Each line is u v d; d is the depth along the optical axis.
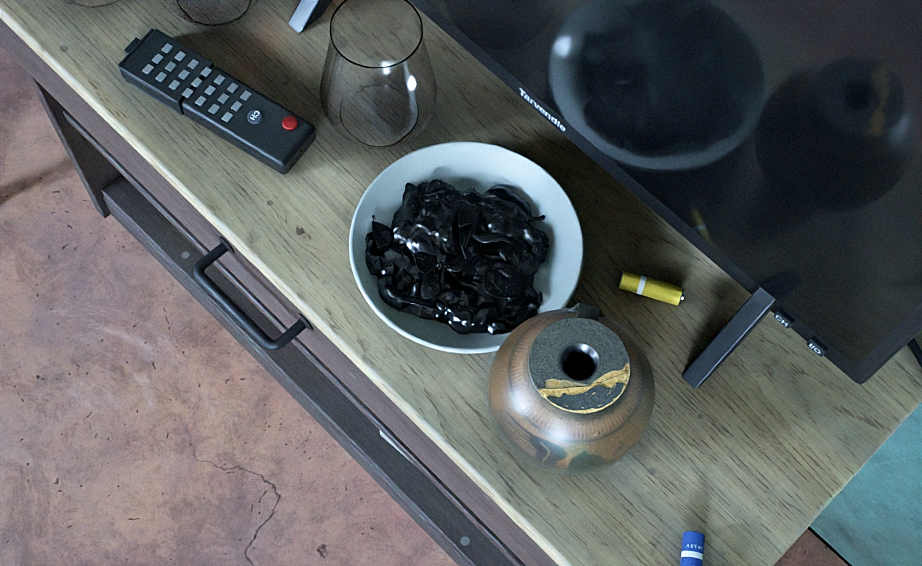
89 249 1.620
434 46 1.032
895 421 0.916
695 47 0.745
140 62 0.989
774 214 0.804
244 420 1.536
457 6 0.934
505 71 0.948
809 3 0.647
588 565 0.863
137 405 1.538
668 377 0.922
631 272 0.942
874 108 0.664
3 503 1.483
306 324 1.030
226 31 1.029
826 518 1.458
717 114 0.775
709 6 0.709
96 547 1.466
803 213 0.779
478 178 0.974
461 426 0.900
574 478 0.888
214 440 1.524
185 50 0.995
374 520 1.492
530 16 0.864
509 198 0.963
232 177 0.974
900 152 0.673
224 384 1.553
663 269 0.958
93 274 1.606
